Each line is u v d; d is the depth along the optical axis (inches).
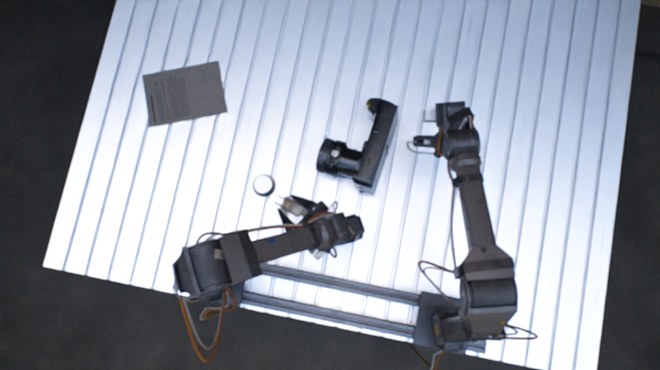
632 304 82.83
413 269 50.25
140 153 52.79
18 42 91.06
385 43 53.71
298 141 52.31
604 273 49.91
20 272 85.08
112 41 54.21
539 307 49.53
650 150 86.49
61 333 83.52
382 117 47.85
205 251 32.66
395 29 53.93
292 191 52.04
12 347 83.32
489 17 53.96
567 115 52.28
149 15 54.58
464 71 53.14
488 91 52.78
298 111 52.77
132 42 54.16
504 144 51.94
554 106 52.44
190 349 82.85
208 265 32.52
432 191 51.82
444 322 41.18
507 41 53.54
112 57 53.94
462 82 52.96
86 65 90.23
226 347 82.81
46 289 84.60
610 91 52.61
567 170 51.45
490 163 51.68
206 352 82.74
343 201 51.33
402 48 53.61
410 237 50.71
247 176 51.90
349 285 49.14
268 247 35.09
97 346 83.14
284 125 53.07
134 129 52.76
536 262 50.17
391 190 51.42
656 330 82.19
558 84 52.78
